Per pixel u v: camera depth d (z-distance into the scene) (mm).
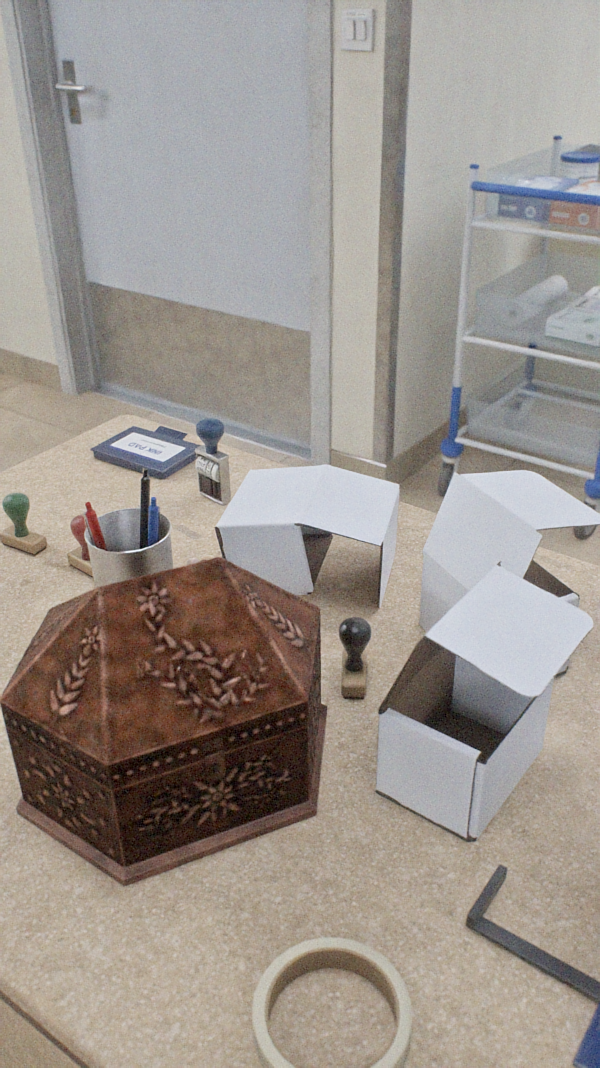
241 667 628
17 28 2740
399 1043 522
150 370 3213
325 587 940
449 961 585
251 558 894
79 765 605
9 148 2992
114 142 2856
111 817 611
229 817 654
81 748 593
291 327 2761
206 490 1095
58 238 3075
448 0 2190
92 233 3089
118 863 635
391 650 852
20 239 3157
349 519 880
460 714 774
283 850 660
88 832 643
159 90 2668
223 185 2680
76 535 935
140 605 627
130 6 2600
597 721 769
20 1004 576
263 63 2430
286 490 924
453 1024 550
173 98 2651
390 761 677
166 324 3067
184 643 624
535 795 701
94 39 2727
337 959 577
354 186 2309
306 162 2483
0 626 890
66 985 574
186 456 1165
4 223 3170
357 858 653
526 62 2617
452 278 2641
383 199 2275
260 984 553
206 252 2830
